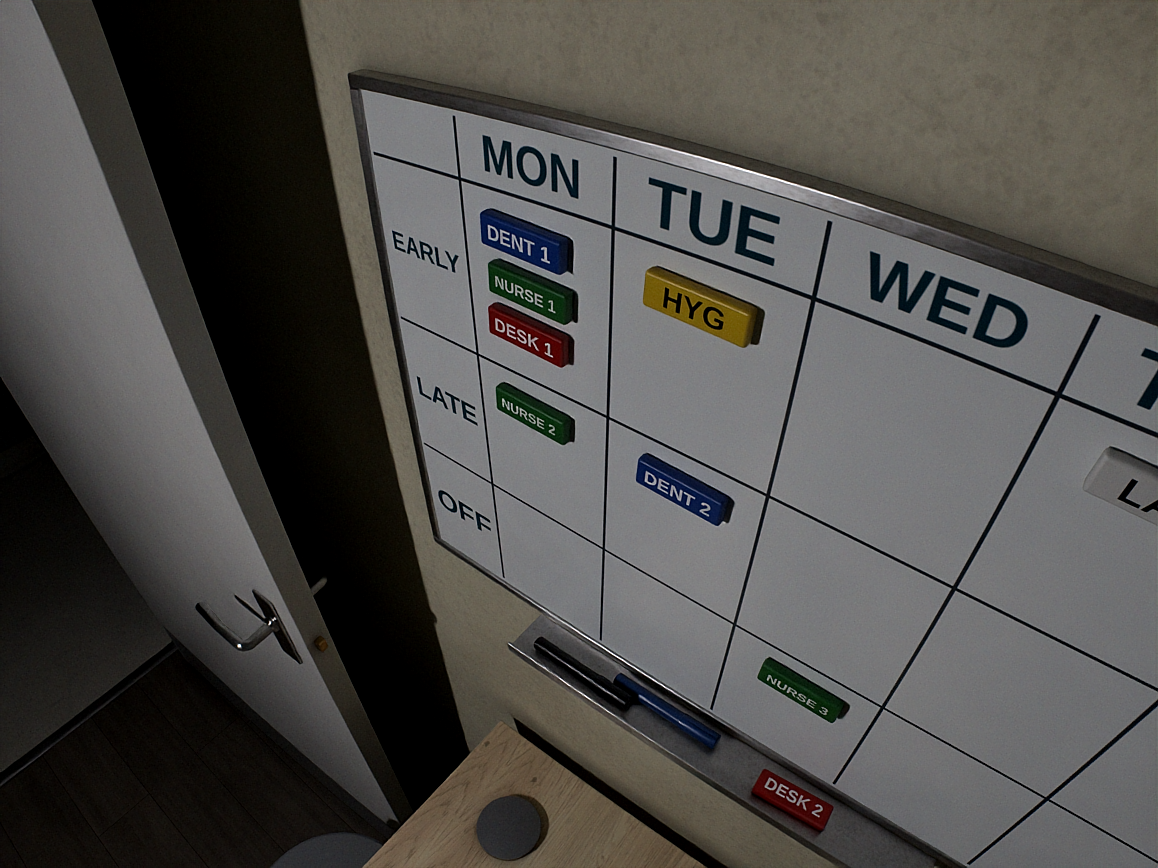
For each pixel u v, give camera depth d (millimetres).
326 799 1758
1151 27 265
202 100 757
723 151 420
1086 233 321
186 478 845
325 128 646
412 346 731
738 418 515
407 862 996
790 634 609
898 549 486
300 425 1078
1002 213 342
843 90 358
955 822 607
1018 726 500
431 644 1251
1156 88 275
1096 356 337
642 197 462
